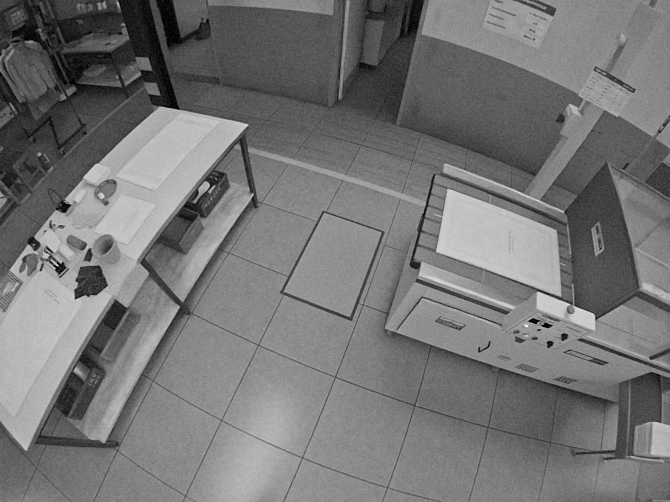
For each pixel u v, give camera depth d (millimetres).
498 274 1565
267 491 1666
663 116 1989
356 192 3021
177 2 4408
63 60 4162
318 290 2445
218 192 2545
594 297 1257
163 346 2132
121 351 1871
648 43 1612
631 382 1528
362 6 3272
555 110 2639
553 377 1887
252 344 2197
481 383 2096
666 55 1575
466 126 3287
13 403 1010
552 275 1569
